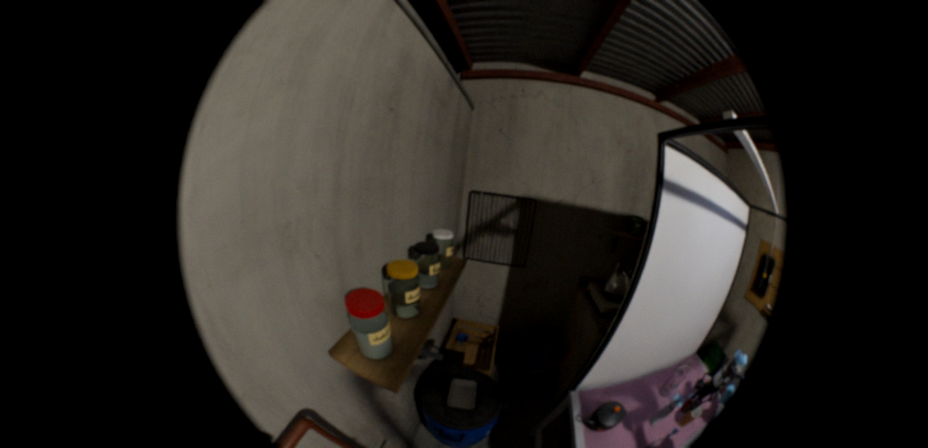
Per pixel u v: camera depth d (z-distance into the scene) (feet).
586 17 1.559
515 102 3.828
